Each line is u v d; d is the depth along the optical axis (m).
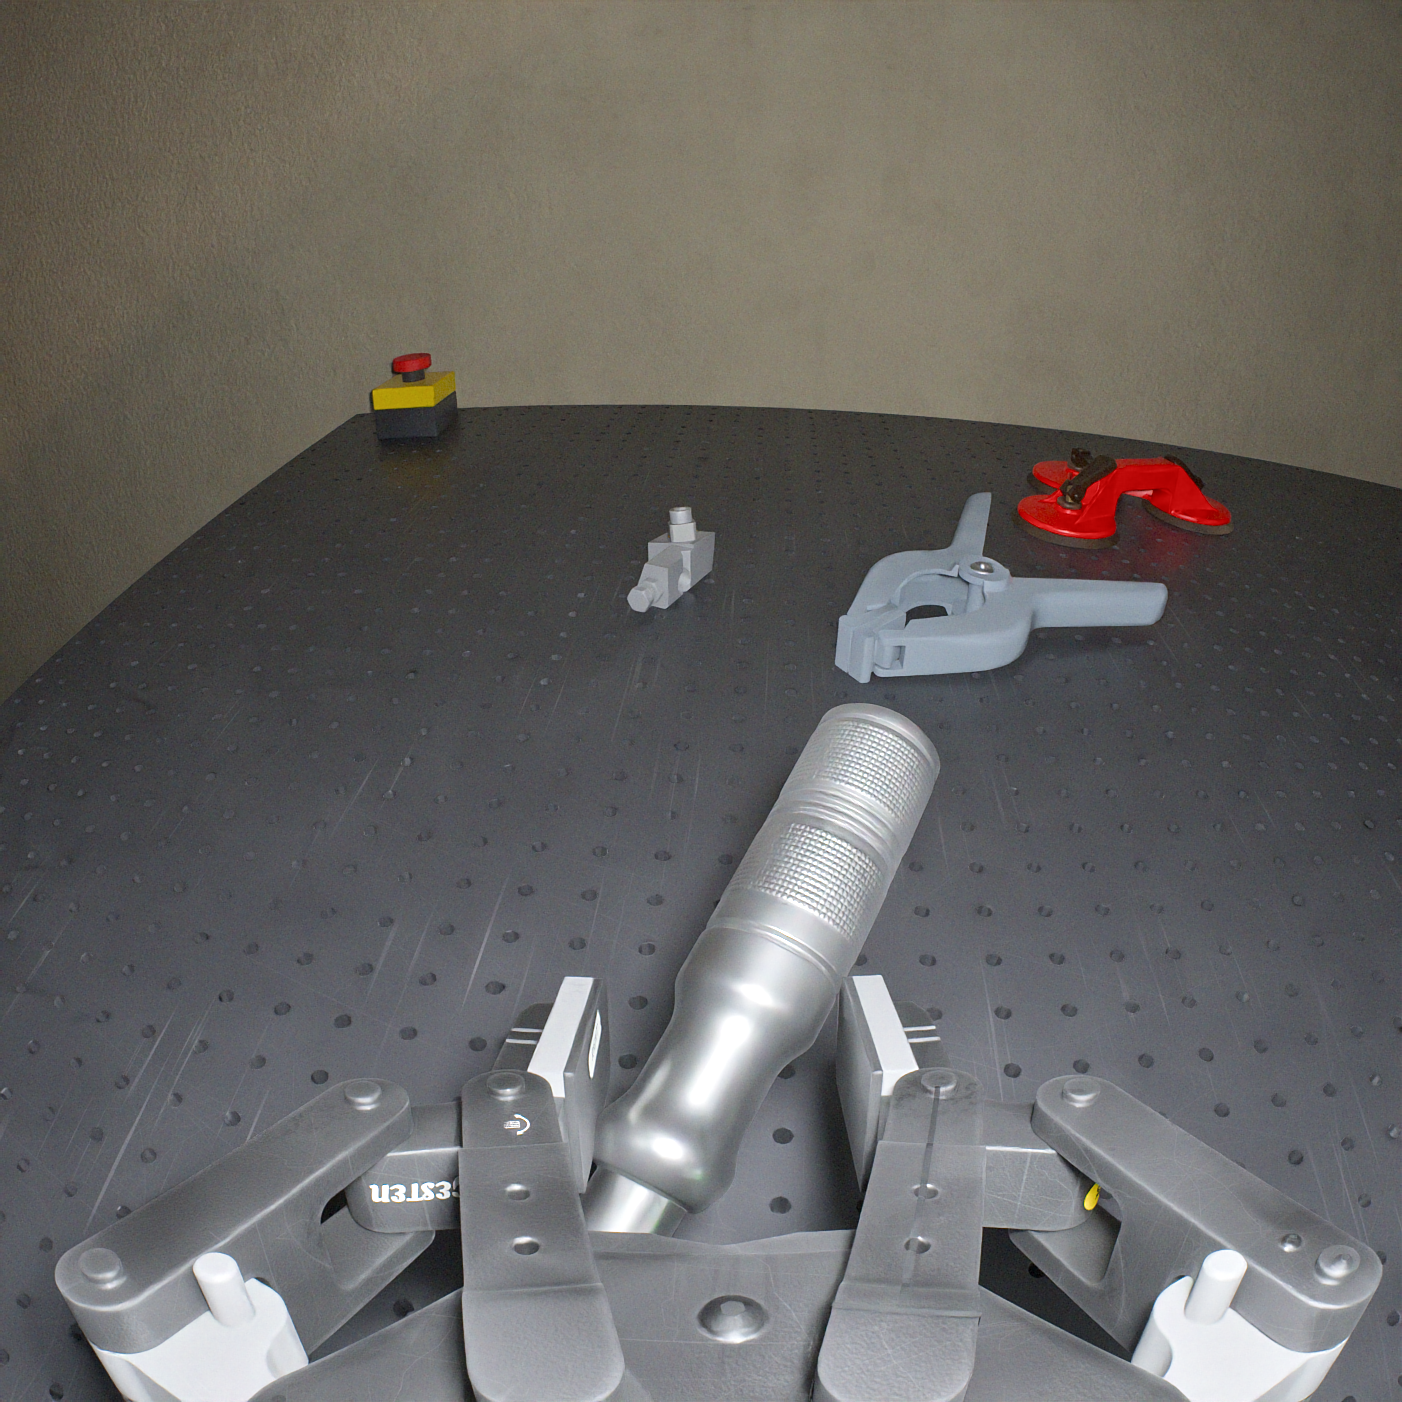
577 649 0.498
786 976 0.142
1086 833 0.364
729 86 0.819
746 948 0.145
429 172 0.884
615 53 0.803
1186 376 0.942
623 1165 0.125
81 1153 0.217
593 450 0.806
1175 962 0.298
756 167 0.870
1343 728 0.425
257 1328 0.065
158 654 0.500
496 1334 0.056
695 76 0.815
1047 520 0.641
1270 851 0.345
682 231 0.915
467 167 0.881
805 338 0.973
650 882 0.346
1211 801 0.378
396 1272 0.096
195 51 0.775
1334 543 0.676
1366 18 0.614
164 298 0.962
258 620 0.535
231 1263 0.067
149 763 0.404
